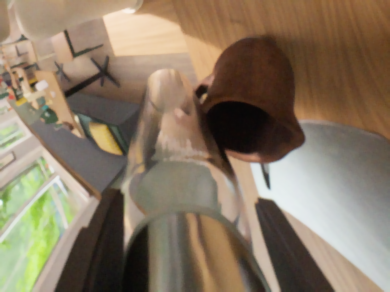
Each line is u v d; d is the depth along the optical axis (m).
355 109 0.199
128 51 0.578
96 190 1.152
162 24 0.474
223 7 0.317
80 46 2.491
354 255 0.233
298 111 0.248
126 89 2.007
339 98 0.208
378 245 0.217
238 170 0.335
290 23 0.249
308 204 0.250
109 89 2.236
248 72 0.183
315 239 0.264
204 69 0.361
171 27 0.458
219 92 0.172
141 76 1.805
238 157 0.161
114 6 0.432
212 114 0.208
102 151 1.668
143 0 0.501
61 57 1.934
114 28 0.601
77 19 0.350
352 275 0.248
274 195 0.282
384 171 0.194
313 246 0.268
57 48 1.957
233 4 0.304
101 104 2.111
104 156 1.580
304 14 0.233
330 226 0.240
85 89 2.684
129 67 1.896
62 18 0.314
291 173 0.256
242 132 0.195
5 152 2.013
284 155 0.126
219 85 0.188
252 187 0.317
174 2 0.380
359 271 0.242
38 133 2.382
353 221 0.223
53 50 3.219
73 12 0.334
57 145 1.964
